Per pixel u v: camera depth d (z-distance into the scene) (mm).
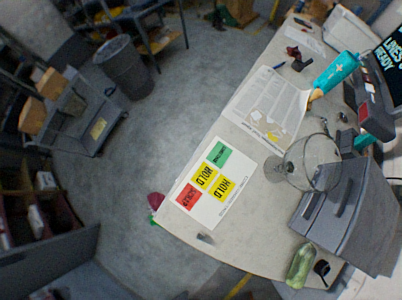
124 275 868
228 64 1575
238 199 265
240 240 239
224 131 306
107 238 996
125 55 841
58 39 975
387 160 203
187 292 822
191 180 276
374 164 114
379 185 104
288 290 282
